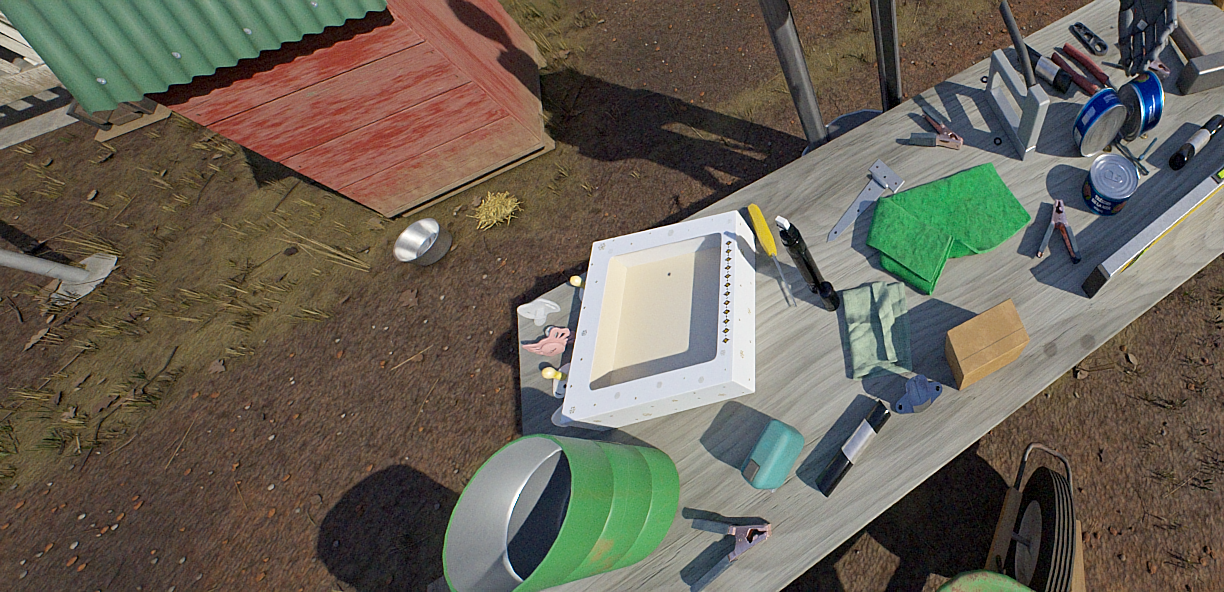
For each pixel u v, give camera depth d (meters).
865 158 0.622
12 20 0.935
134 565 1.148
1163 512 1.110
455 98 1.386
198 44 1.026
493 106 1.459
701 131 1.718
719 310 0.463
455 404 1.291
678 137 1.708
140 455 1.266
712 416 0.478
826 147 0.633
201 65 1.039
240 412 1.309
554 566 0.306
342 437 1.267
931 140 0.613
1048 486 0.858
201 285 1.504
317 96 1.212
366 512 1.179
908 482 0.443
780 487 0.446
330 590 1.106
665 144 1.694
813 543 0.424
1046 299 0.521
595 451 0.354
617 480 0.360
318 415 1.300
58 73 0.965
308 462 1.241
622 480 0.366
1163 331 1.308
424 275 1.488
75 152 1.799
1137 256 0.497
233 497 1.208
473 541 0.319
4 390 1.369
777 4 0.891
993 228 0.556
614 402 0.426
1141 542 1.084
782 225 0.409
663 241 0.503
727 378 0.432
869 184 0.600
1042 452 1.180
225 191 1.679
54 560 1.158
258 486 1.218
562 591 0.415
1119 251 0.484
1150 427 1.196
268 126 1.201
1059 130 0.630
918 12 1.974
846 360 0.499
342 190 1.397
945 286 0.533
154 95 1.057
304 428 1.284
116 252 1.560
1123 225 0.560
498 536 0.338
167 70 1.019
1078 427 1.202
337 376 1.345
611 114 1.774
